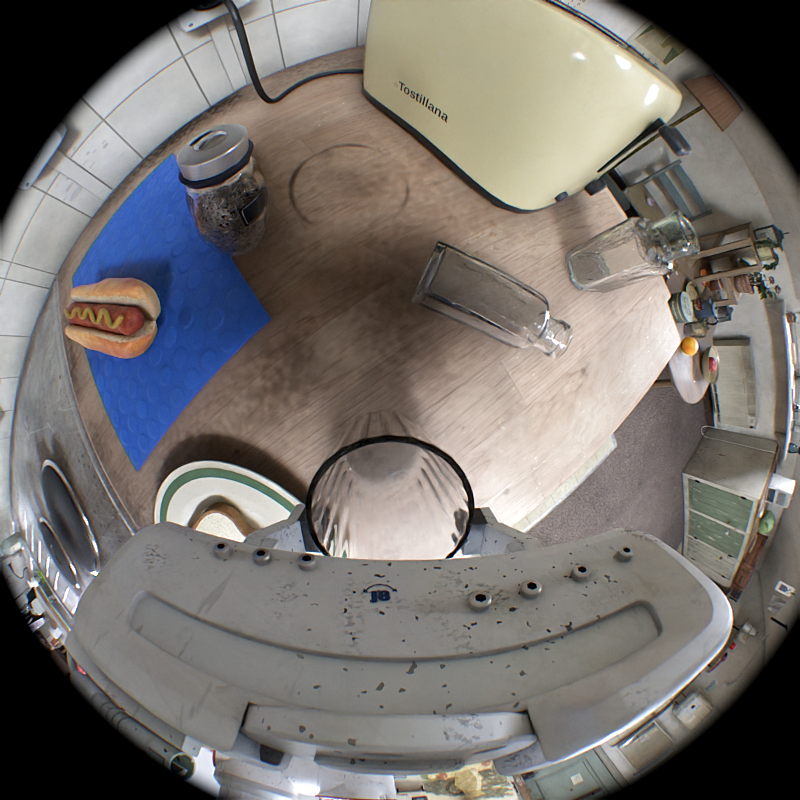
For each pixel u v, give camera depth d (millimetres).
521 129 105
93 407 156
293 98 158
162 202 149
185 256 163
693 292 788
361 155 178
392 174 183
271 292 180
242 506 183
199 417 179
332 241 183
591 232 210
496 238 199
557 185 144
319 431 193
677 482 1434
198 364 173
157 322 164
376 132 177
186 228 159
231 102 143
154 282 159
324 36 111
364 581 67
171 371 170
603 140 84
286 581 62
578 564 64
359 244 186
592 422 223
